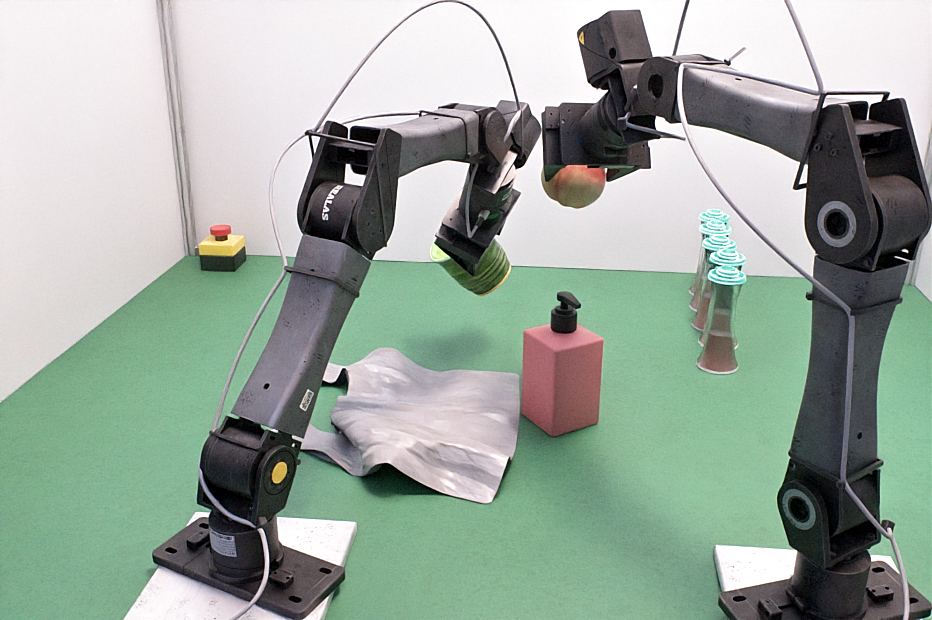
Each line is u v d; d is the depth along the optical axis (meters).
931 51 1.597
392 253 1.824
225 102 1.741
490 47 1.660
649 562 0.942
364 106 1.720
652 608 0.876
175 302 1.603
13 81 1.248
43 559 0.933
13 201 1.260
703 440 1.177
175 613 0.841
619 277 1.755
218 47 1.704
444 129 1.006
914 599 0.860
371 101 1.716
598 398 1.196
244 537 0.852
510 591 0.896
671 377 1.349
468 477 1.058
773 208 1.723
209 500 0.875
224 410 1.235
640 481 1.084
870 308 0.736
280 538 0.949
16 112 1.258
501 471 1.056
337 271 0.886
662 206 1.740
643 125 0.953
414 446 1.060
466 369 1.365
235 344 1.439
